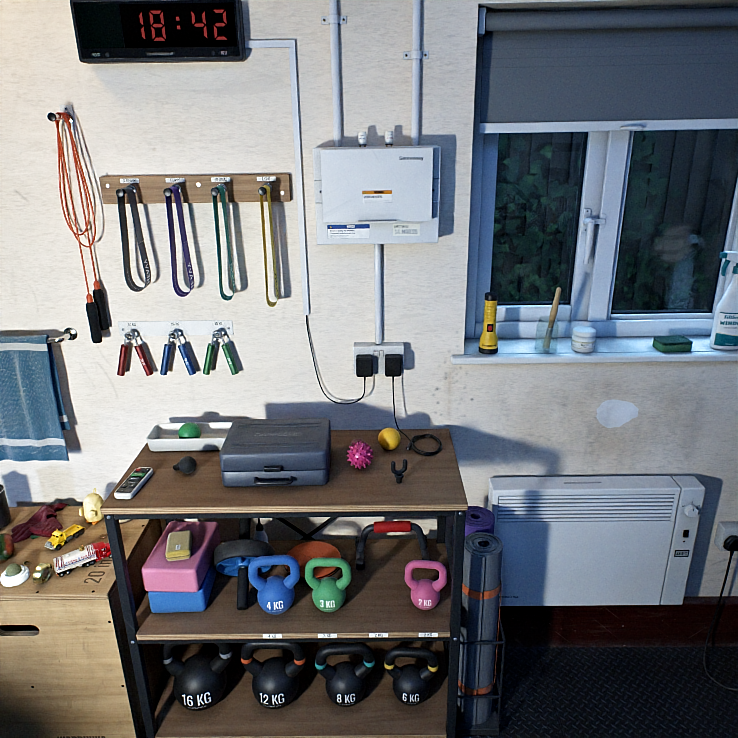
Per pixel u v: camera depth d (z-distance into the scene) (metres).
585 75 1.655
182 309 1.811
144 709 1.768
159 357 1.864
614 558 1.995
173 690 1.949
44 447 1.889
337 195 1.588
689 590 2.162
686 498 1.914
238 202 1.702
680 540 1.969
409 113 1.620
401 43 1.563
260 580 1.709
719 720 1.939
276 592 1.693
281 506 1.523
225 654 1.846
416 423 1.938
